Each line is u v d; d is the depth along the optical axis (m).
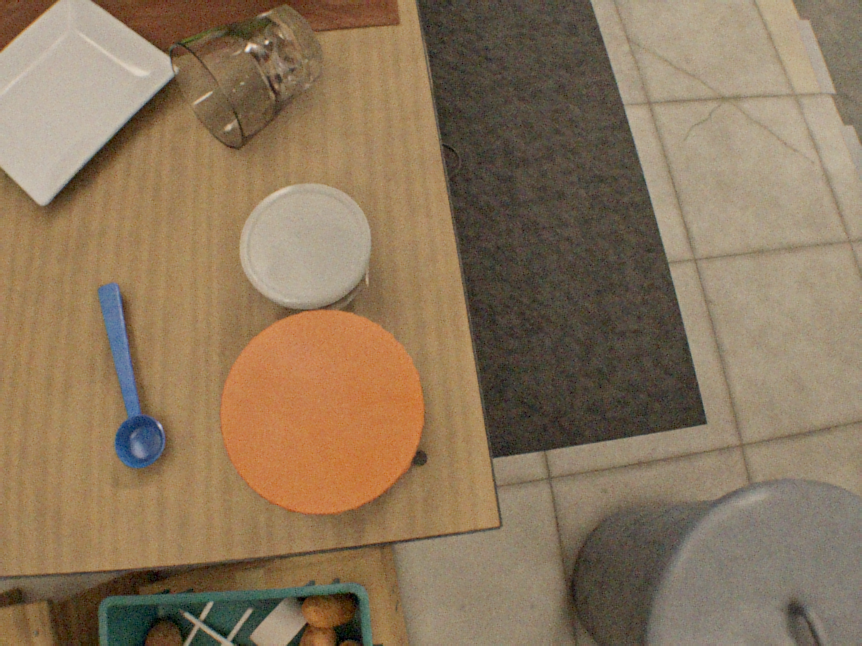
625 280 1.367
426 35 1.554
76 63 0.453
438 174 0.435
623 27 1.576
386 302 0.408
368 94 0.454
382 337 0.297
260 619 0.917
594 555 1.075
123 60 0.451
